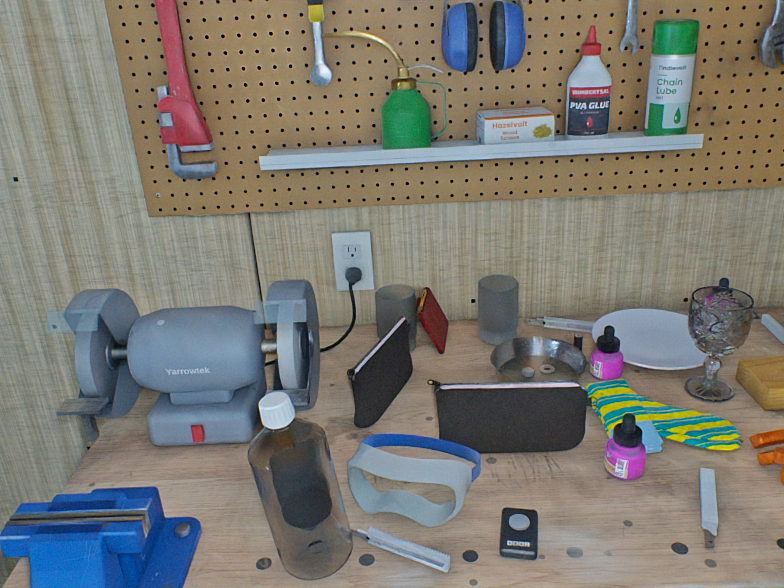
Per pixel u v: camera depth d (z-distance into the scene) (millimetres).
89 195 1278
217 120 1198
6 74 1191
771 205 1281
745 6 1121
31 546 719
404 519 897
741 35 1139
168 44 1117
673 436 1008
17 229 1305
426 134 1135
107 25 1159
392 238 1310
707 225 1297
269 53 1153
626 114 1192
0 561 1641
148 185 1245
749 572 795
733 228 1300
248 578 824
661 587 784
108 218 1296
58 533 727
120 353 1056
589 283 1346
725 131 1203
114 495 776
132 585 802
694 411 1045
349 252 1314
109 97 1206
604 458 961
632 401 1048
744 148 1215
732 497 902
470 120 1197
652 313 1321
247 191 1249
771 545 828
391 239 1311
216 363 1004
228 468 1006
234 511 926
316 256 1325
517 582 799
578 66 1108
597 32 1138
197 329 1010
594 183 1241
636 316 1318
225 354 1002
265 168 1132
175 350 1003
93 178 1265
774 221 1294
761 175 1234
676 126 1119
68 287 1353
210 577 829
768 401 1054
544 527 873
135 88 1177
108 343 1049
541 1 1119
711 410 1071
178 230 1305
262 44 1147
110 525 734
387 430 1067
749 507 885
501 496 926
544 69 1162
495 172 1233
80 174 1262
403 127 1114
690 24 1058
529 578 803
